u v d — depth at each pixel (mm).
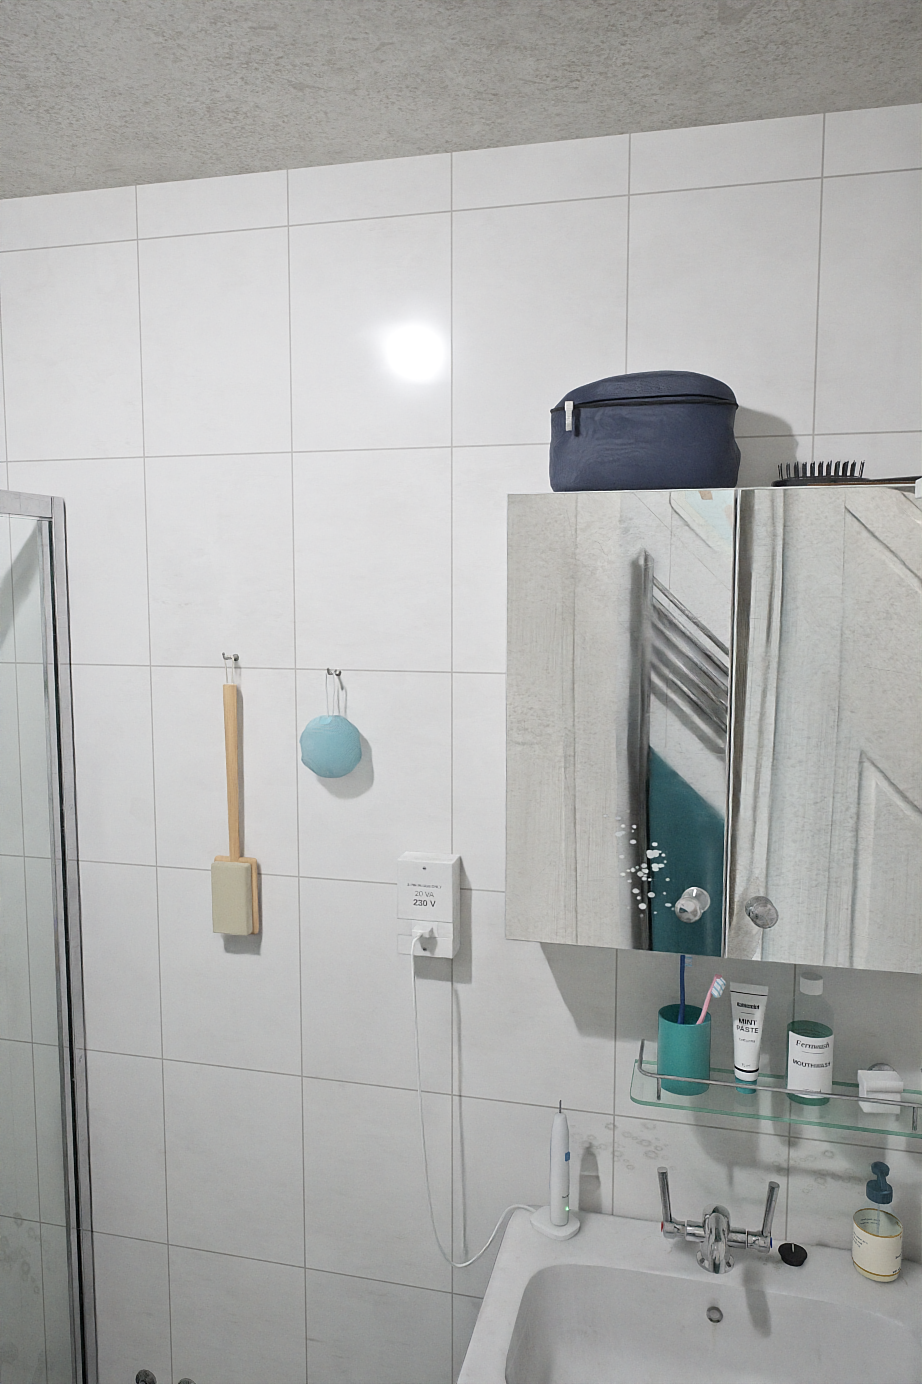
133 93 1280
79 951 1720
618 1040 1524
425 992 1591
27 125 1369
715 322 1393
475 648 1518
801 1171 1477
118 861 1702
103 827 1702
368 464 1531
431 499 1512
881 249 1334
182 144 1429
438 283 1479
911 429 1347
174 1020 1705
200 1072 1703
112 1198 1770
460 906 1564
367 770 1579
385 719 1563
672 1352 1406
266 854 1634
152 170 1519
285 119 1352
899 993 1420
